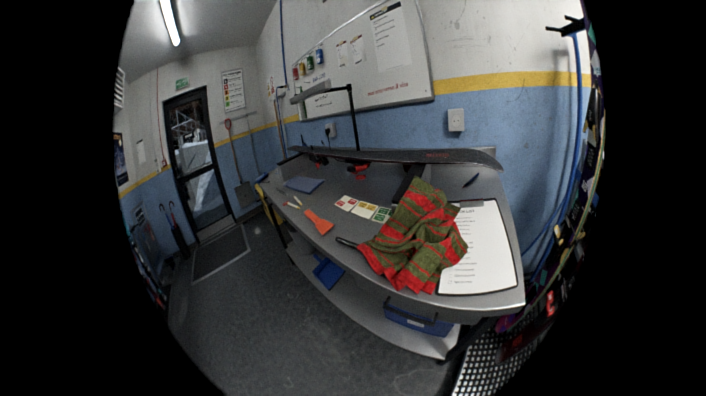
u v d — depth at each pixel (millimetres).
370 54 831
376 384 235
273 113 1995
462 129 577
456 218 367
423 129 743
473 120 565
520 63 344
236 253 1206
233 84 1908
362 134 1008
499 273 145
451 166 656
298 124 1532
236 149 1961
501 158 485
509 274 122
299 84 1352
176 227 648
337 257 370
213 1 766
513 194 438
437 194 370
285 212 612
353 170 778
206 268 757
